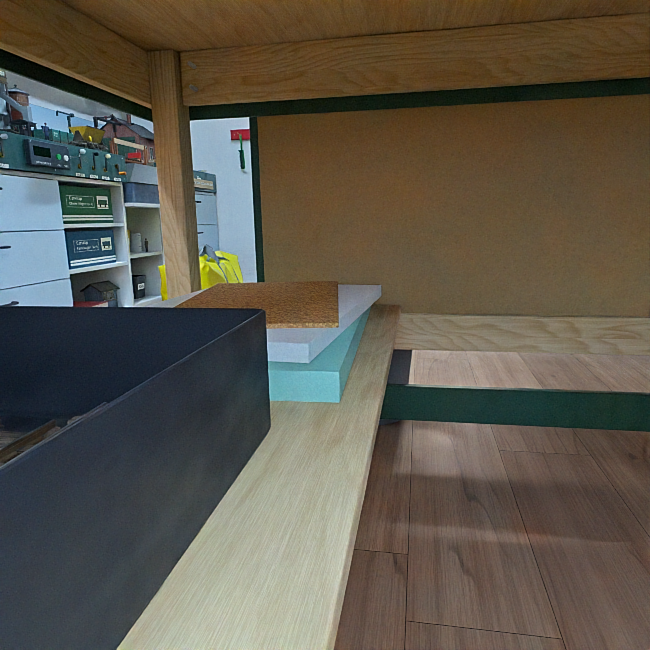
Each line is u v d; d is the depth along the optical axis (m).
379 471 1.060
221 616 0.221
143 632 0.213
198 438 0.272
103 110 3.600
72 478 0.173
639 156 0.942
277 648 0.204
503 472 1.046
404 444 1.184
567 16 0.838
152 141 3.567
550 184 0.978
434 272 1.049
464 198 1.010
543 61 0.864
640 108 0.926
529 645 0.625
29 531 0.154
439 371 1.734
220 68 0.960
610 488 0.976
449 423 1.298
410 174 1.019
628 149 0.942
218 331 0.406
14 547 0.148
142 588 0.218
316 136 1.035
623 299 0.997
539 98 0.933
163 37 0.895
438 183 1.013
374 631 0.651
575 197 0.975
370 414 0.444
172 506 0.244
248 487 0.327
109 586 0.194
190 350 0.413
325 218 1.066
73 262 2.306
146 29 0.856
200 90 0.974
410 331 0.998
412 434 1.239
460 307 1.055
